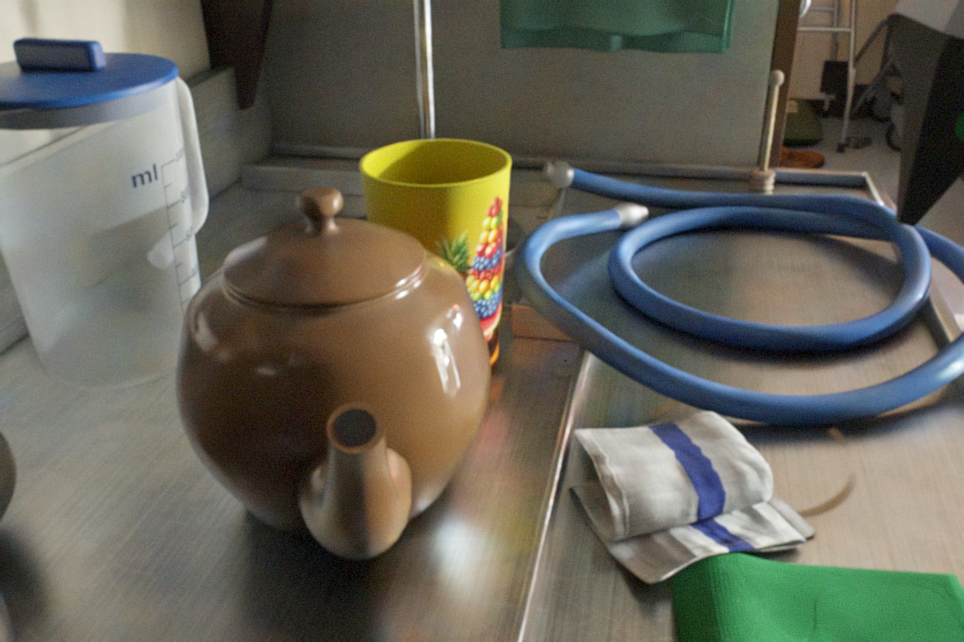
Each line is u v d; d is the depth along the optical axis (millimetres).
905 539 400
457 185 447
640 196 746
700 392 473
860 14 4125
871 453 456
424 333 359
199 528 411
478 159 511
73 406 503
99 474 448
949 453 455
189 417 370
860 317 586
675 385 476
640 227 685
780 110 825
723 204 744
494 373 529
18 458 460
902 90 3702
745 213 716
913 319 583
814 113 4006
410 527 410
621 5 718
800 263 662
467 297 394
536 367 535
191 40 786
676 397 478
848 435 470
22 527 413
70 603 371
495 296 500
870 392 474
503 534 406
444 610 366
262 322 352
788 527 398
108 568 389
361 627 358
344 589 377
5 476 386
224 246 702
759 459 406
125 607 369
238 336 350
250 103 840
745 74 816
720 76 821
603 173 847
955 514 414
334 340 345
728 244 695
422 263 380
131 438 475
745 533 393
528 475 443
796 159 3728
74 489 438
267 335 347
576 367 491
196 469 451
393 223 462
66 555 397
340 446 279
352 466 288
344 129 918
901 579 372
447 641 351
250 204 784
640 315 592
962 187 3429
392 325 354
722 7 717
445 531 408
